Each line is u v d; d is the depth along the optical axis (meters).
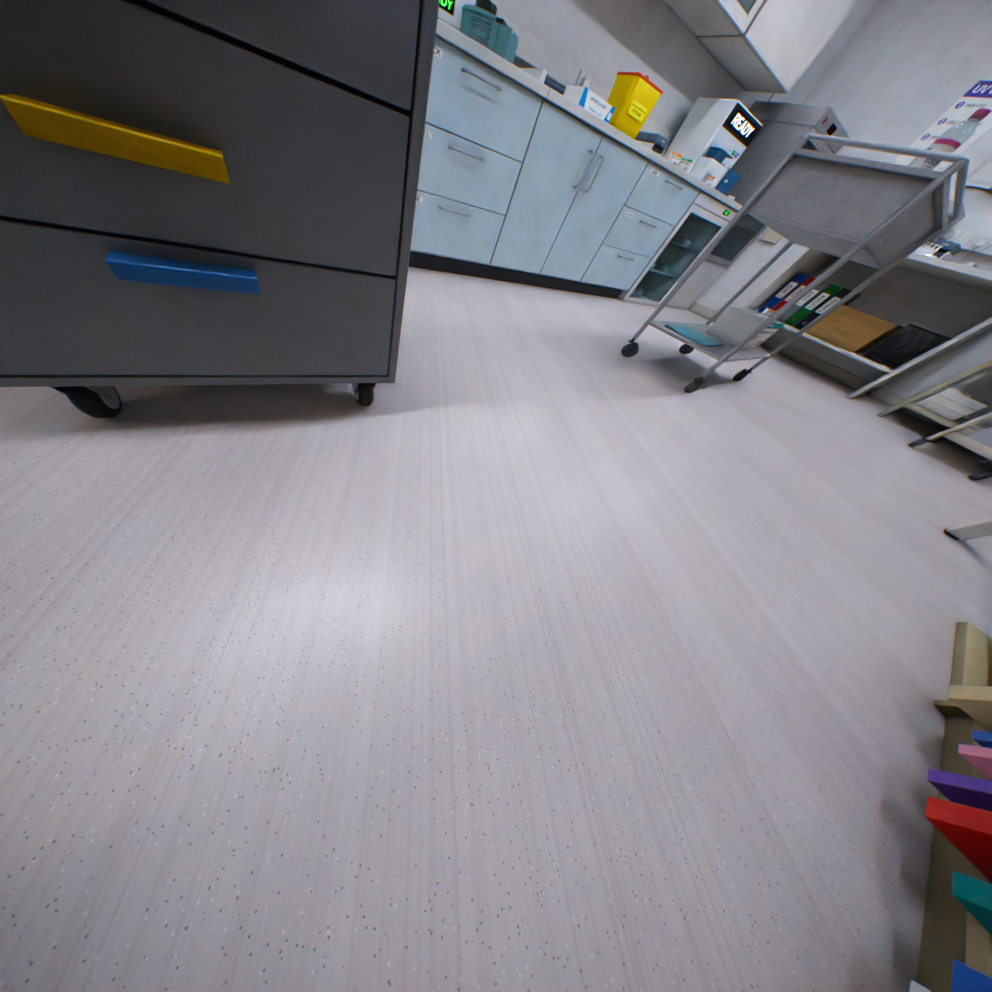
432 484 0.625
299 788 0.302
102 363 0.427
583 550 0.604
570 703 0.413
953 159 0.761
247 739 0.316
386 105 0.377
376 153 0.345
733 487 0.922
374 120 0.323
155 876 0.250
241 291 0.388
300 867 0.270
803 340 2.704
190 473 0.507
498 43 1.151
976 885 0.322
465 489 0.639
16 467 0.445
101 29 0.234
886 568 0.827
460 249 1.712
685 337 1.363
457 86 1.176
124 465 0.488
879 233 0.877
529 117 1.345
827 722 0.484
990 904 0.307
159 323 0.411
